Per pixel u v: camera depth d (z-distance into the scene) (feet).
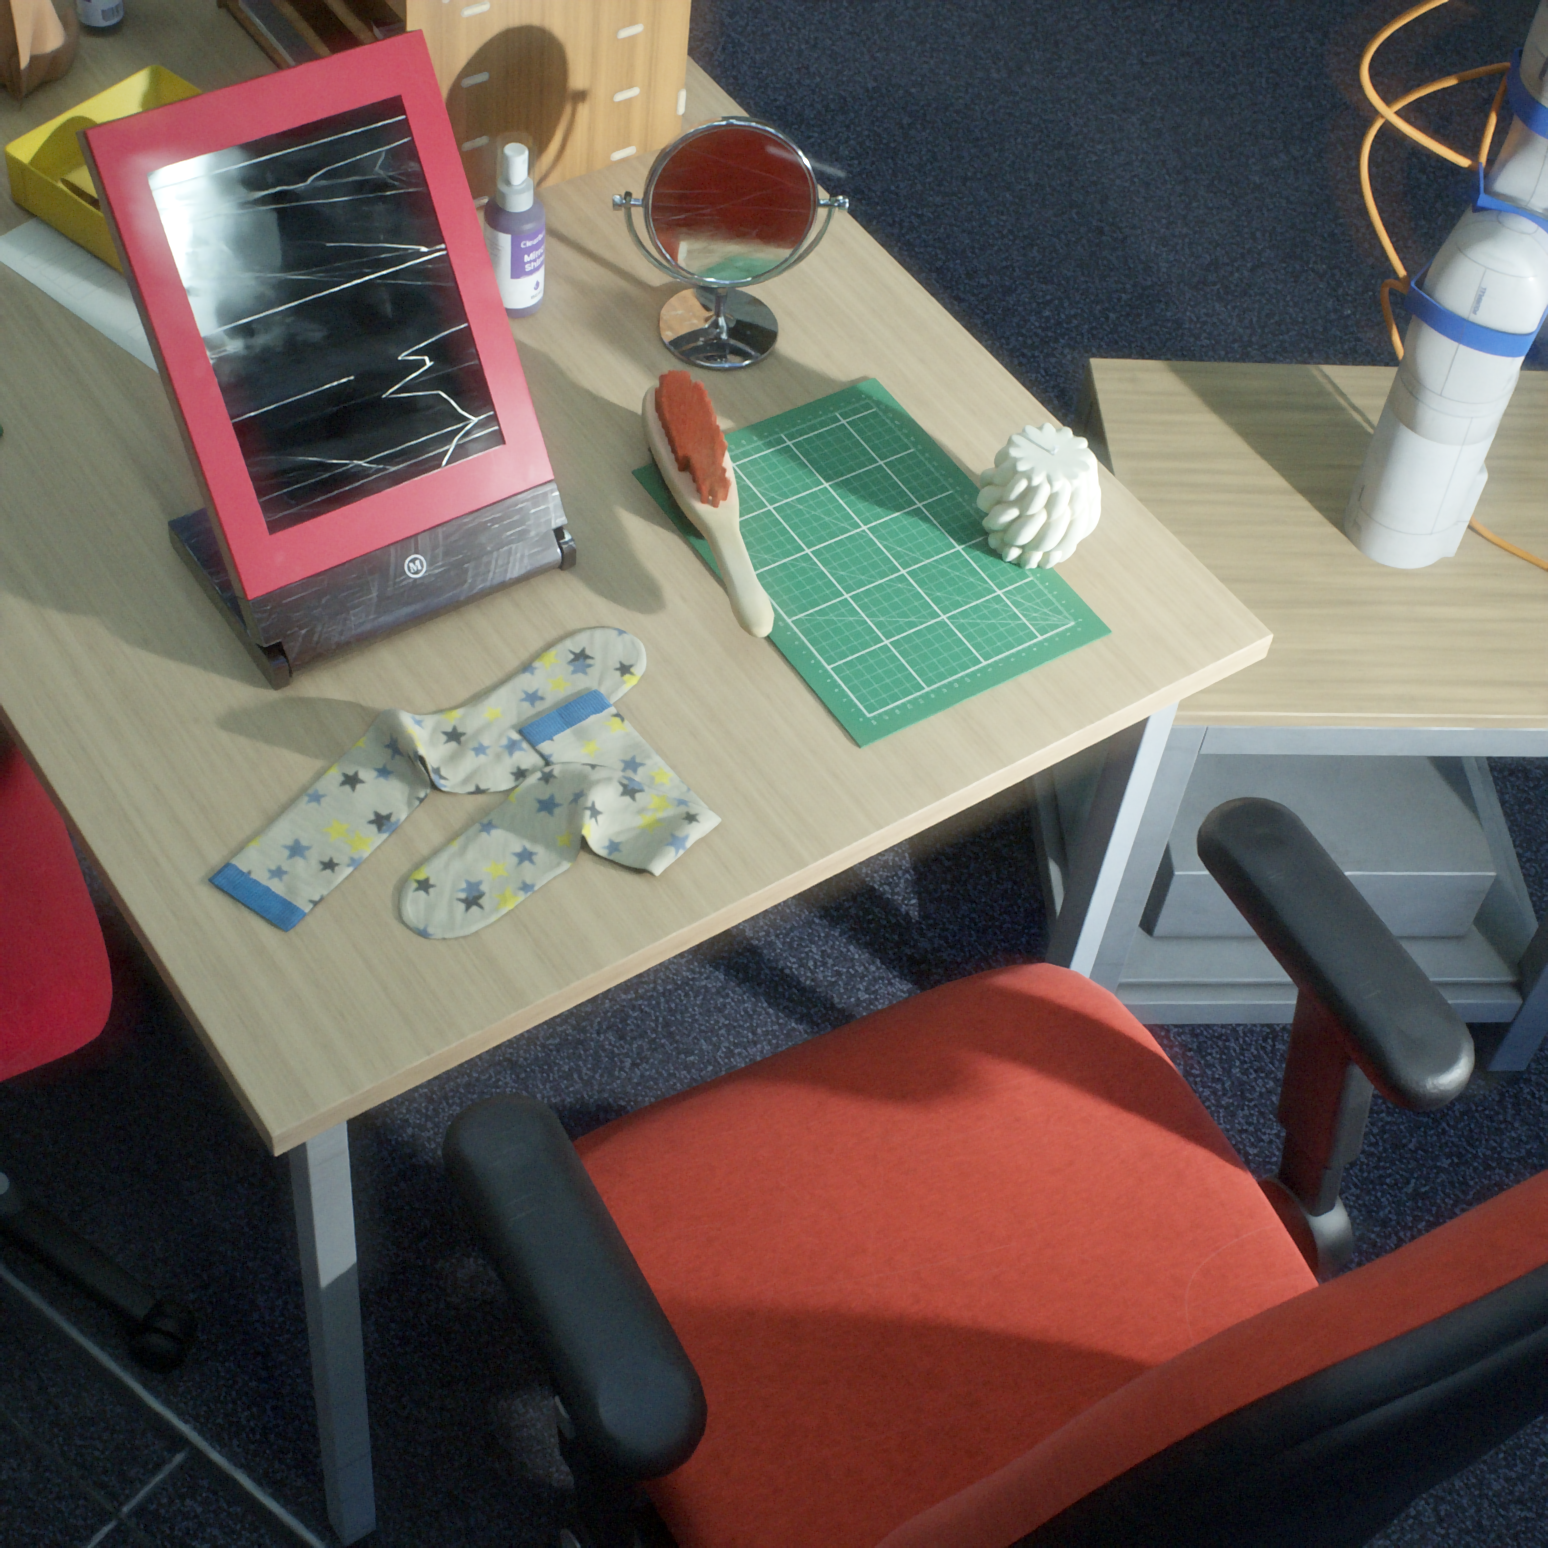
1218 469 7.162
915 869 8.435
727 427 6.204
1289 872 5.473
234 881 5.186
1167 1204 5.670
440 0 6.072
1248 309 10.468
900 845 8.493
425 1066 4.992
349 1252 5.601
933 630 5.833
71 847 6.567
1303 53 11.684
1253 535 7.006
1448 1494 7.206
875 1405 5.293
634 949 5.190
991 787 5.622
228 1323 7.156
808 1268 5.480
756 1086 5.842
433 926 5.166
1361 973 5.320
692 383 6.291
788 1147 5.681
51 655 5.526
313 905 5.170
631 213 6.103
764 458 6.137
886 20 11.511
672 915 5.254
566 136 6.634
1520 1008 7.803
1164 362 7.432
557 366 6.280
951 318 6.550
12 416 5.977
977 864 8.475
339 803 5.340
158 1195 7.387
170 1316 6.984
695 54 11.198
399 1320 7.215
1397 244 10.848
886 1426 5.265
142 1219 7.333
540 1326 4.638
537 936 5.185
